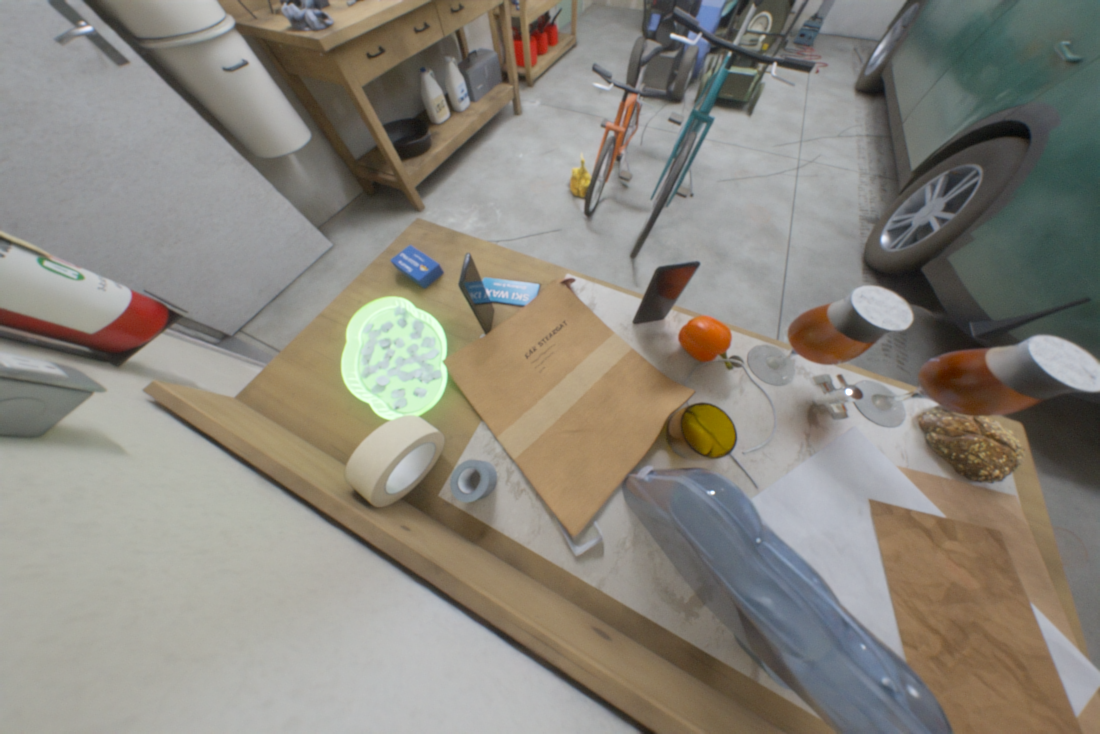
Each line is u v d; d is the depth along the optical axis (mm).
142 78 1028
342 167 1936
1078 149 956
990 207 1132
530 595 307
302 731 134
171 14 975
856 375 470
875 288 323
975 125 1327
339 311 545
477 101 2299
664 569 354
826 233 1851
